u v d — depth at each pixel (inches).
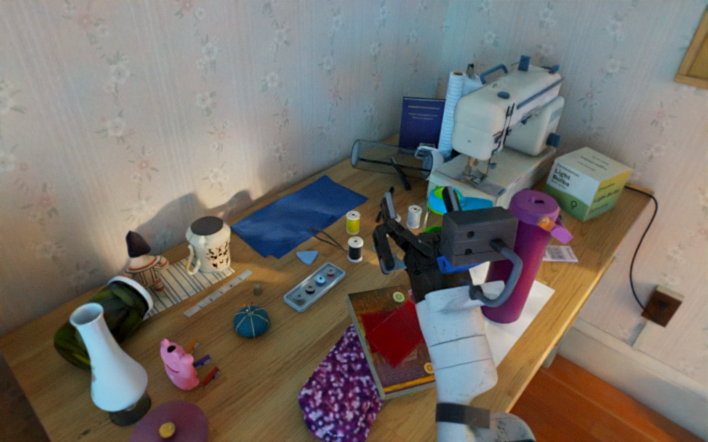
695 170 45.08
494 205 39.78
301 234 39.80
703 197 45.61
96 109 29.81
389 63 51.39
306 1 38.92
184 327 31.29
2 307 30.70
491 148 37.54
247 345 30.26
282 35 38.58
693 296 50.35
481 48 54.74
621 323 57.72
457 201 23.83
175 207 37.92
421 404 27.21
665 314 51.92
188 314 32.15
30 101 26.80
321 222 41.30
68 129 29.04
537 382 61.83
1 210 28.12
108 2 27.65
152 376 28.13
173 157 35.74
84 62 28.08
